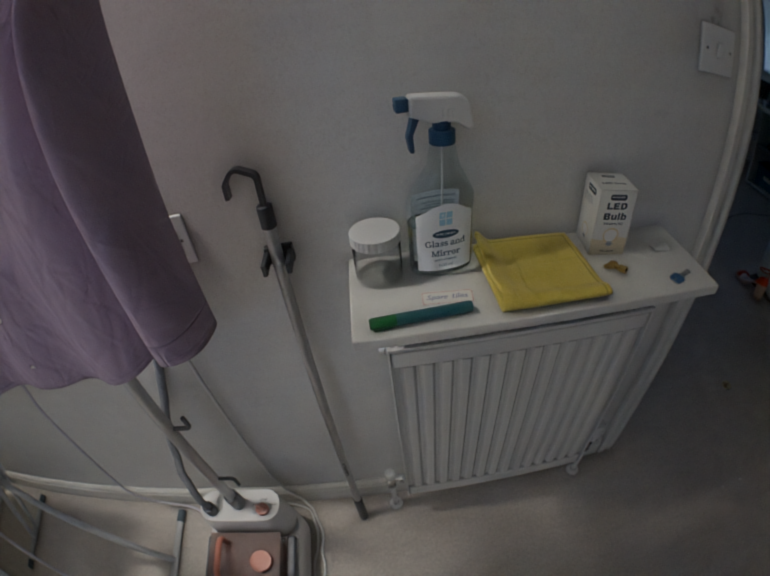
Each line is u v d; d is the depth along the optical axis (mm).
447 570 974
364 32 418
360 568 997
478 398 753
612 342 697
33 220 269
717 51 423
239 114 463
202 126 464
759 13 351
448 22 418
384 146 516
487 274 557
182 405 824
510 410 797
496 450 909
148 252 303
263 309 672
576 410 841
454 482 1001
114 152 259
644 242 602
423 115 438
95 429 873
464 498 1140
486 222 609
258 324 692
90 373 416
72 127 213
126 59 386
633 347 728
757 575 690
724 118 507
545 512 1070
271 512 912
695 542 880
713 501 964
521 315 501
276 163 513
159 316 319
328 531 1089
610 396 834
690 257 563
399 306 533
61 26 176
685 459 1106
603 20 416
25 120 223
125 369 399
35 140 240
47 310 344
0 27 151
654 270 545
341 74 448
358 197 560
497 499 1125
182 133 465
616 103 495
